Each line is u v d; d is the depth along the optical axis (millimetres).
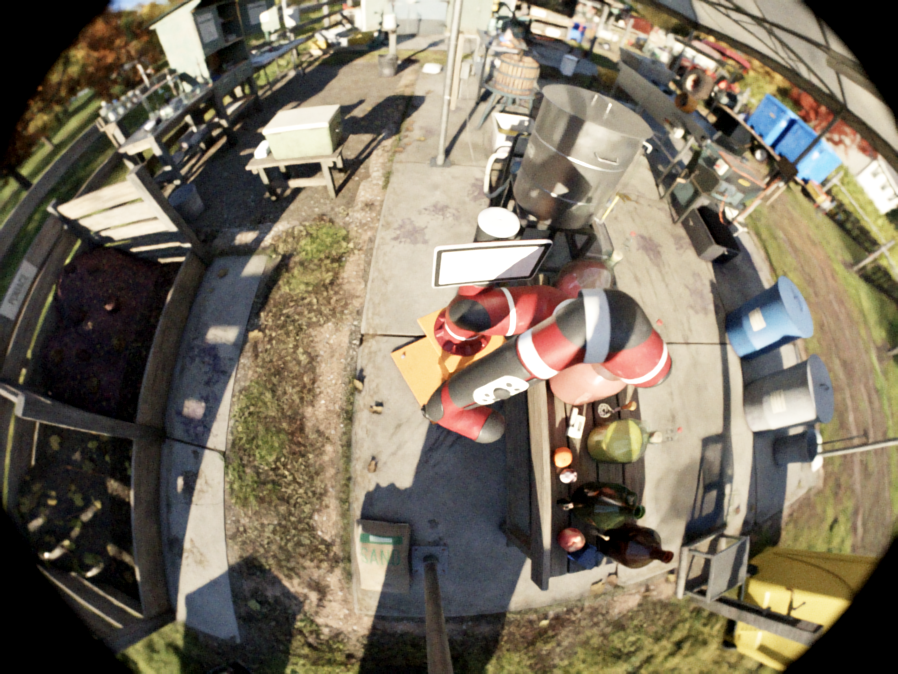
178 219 1351
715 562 1001
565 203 1260
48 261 864
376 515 1312
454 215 2155
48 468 673
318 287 1793
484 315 764
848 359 2243
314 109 1594
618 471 954
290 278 1766
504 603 1139
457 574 1208
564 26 5849
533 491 907
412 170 2345
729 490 1456
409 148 2490
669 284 2136
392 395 1586
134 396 1265
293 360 1599
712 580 935
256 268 1820
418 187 2255
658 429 1630
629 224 2370
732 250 2113
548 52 5204
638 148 961
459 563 1238
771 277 2515
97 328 1182
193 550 1011
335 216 2060
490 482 1443
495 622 1078
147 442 1123
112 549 769
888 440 715
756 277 2427
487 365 522
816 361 1224
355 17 4464
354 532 1256
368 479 1388
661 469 1520
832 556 602
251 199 2091
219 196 2094
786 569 820
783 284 1474
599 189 1157
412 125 2691
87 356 1099
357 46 4035
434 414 636
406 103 2903
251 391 1492
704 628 928
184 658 564
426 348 1699
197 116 2031
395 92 3090
